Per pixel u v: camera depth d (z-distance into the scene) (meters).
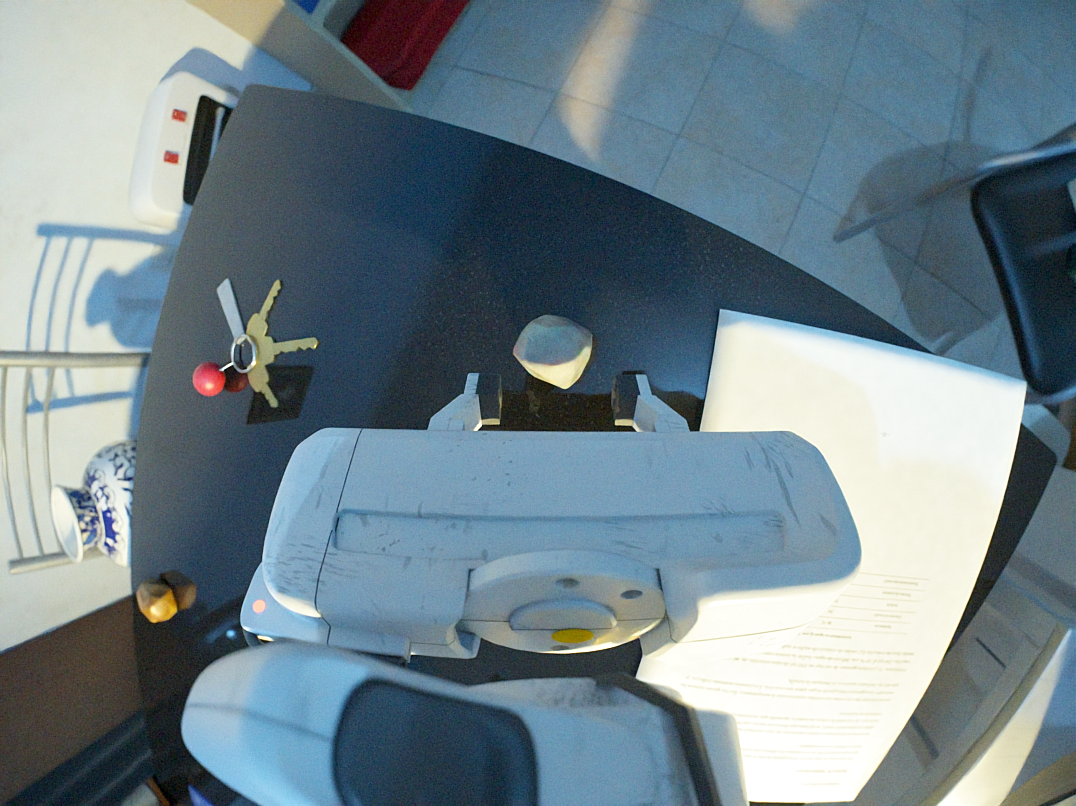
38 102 0.403
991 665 0.468
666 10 0.867
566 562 0.108
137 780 0.675
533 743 0.056
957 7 0.640
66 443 0.787
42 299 0.611
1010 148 0.674
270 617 0.117
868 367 0.209
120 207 0.714
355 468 0.148
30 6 0.263
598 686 0.084
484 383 0.198
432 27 0.938
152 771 0.733
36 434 0.689
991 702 0.190
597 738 0.062
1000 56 0.628
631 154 0.930
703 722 0.073
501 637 0.136
